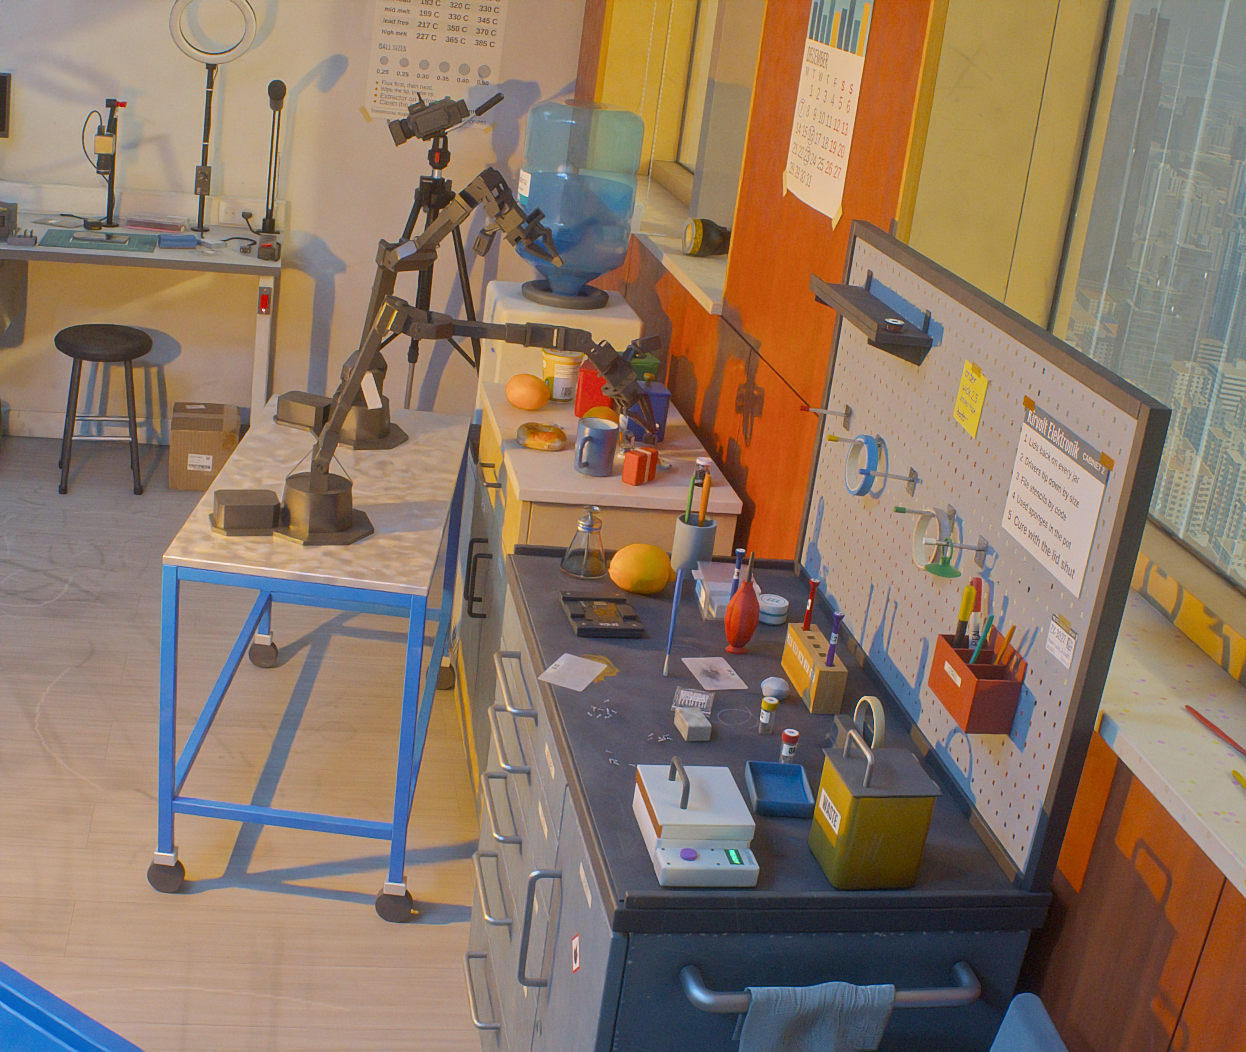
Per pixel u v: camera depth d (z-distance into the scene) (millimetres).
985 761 1872
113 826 3203
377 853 3256
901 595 2158
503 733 2462
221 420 5076
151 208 5050
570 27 5139
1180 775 1550
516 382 3352
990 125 2346
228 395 5389
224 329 5305
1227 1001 1438
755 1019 1638
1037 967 1817
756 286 3088
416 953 2956
